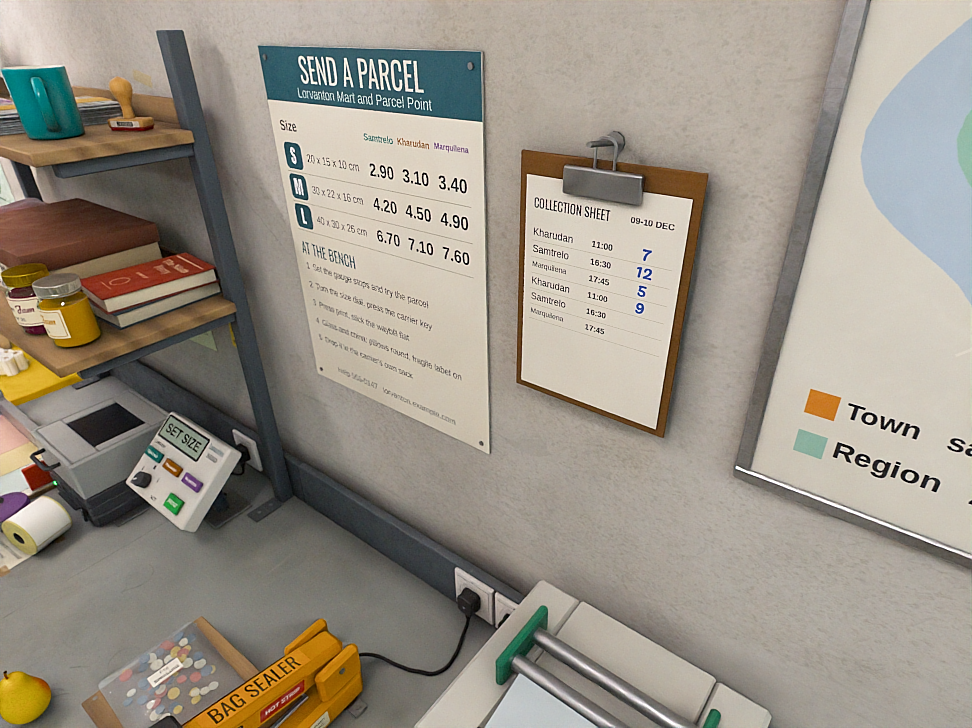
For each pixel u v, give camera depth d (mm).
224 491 1422
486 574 1062
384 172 840
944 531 572
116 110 1060
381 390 1065
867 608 663
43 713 974
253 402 1256
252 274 1185
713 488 723
